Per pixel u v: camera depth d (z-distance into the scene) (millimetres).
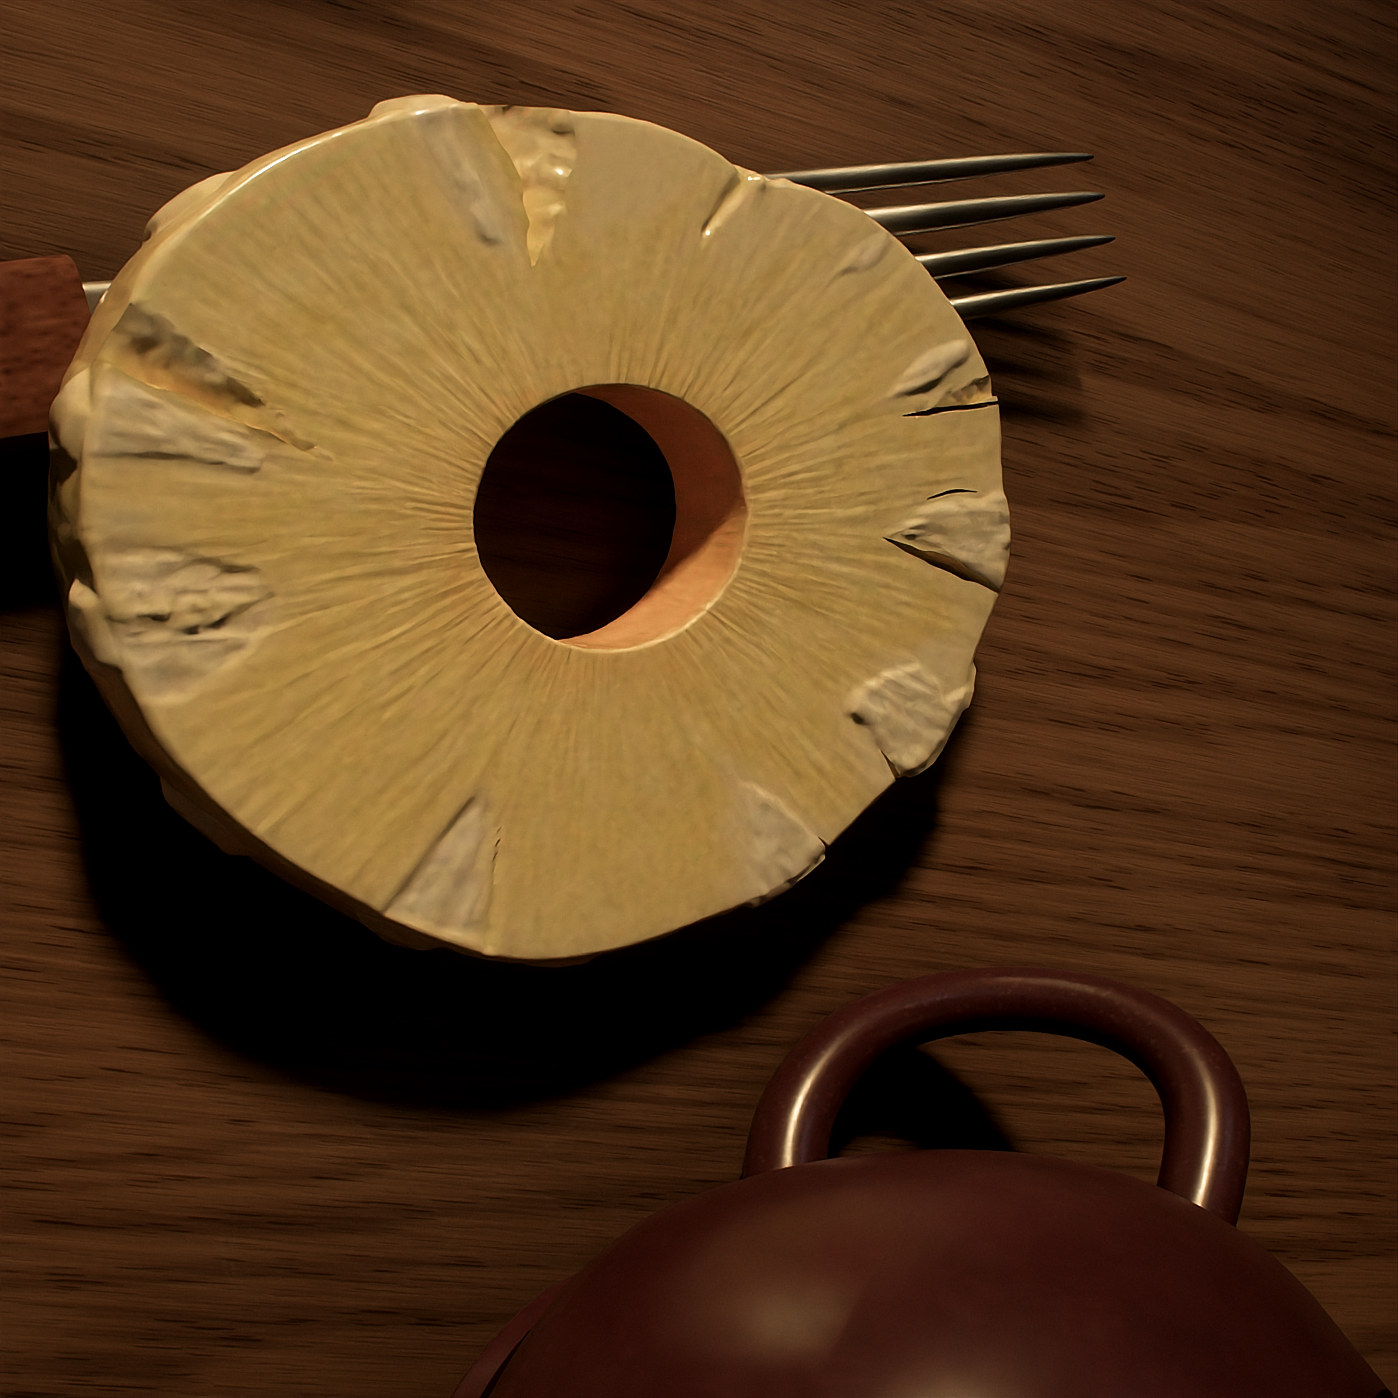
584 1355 147
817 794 196
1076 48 225
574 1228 198
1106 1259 148
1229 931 233
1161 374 229
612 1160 199
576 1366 147
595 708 183
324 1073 187
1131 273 228
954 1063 217
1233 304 234
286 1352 185
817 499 192
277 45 186
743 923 206
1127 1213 156
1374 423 244
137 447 158
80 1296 177
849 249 190
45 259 166
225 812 166
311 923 187
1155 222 229
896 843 214
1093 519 225
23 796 176
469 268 171
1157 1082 192
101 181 179
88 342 161
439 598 173
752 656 190
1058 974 201
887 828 213
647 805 187
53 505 163
